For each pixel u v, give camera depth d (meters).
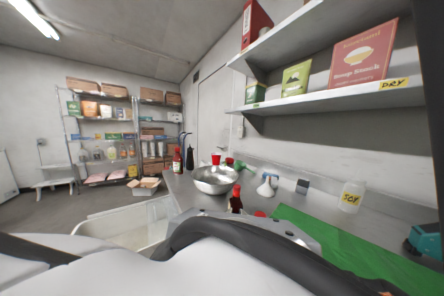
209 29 1.108
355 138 0.473
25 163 1.544
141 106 2.294
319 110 0.528
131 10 0.914
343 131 0.504
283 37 0.480
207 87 1.573
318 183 0.578
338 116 0.514
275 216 0.387
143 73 2.111
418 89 0.226
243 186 0.605
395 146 0.385
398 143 0.379
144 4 0.866
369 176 0.444
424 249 0.232
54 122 1.647
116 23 1.038
